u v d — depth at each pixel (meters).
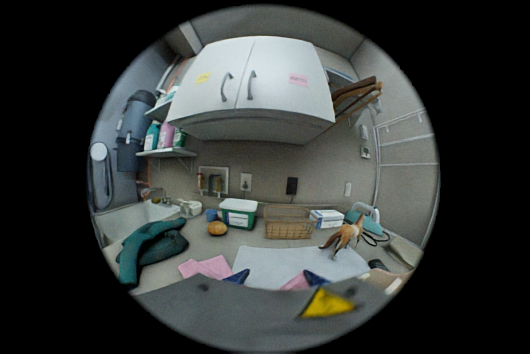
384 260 0.110
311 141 0.562
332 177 0.578
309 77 0.230
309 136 0.414
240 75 0.236
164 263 0.124
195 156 0.582
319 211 0.485
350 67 0.452
